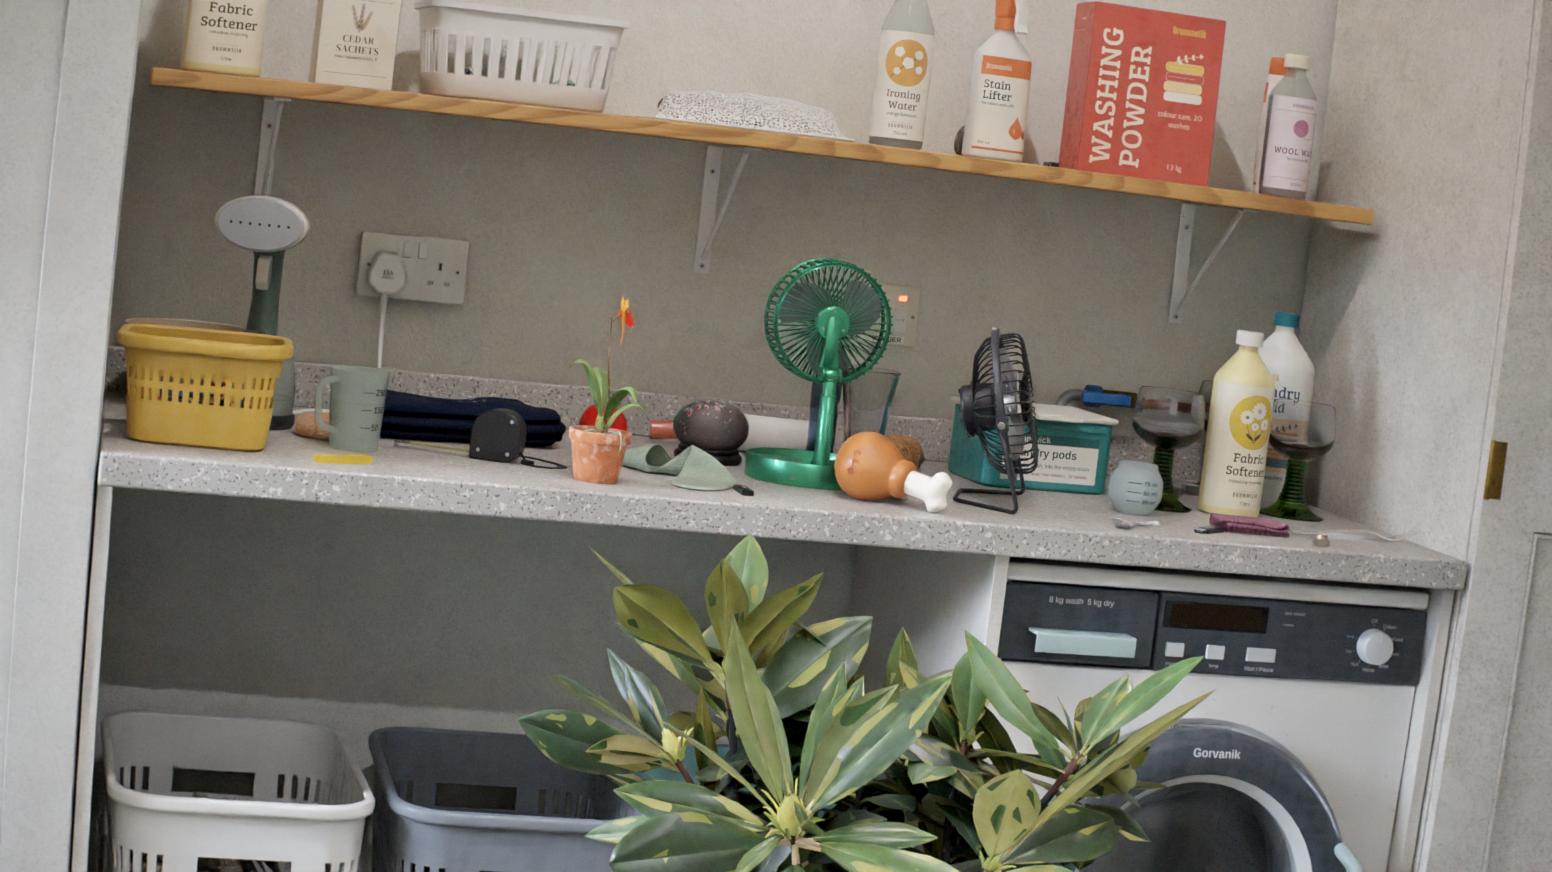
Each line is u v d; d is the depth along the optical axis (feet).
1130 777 5.141
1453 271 11.129
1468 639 10.841
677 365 11.927
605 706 5.245
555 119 10.743
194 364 9.679
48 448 9.366
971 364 12.273
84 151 9.248
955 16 12.016
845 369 10.807
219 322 11.389
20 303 9.292
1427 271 11.358
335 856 10.005
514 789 12.019
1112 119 11.547
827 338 10.678
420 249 11.434
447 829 10.102
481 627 11.874
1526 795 11.057
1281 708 10.868
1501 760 10.969
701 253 11.861
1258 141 12.161
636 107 11.712
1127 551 10.396
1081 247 12.327
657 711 5.212
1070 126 11.681
